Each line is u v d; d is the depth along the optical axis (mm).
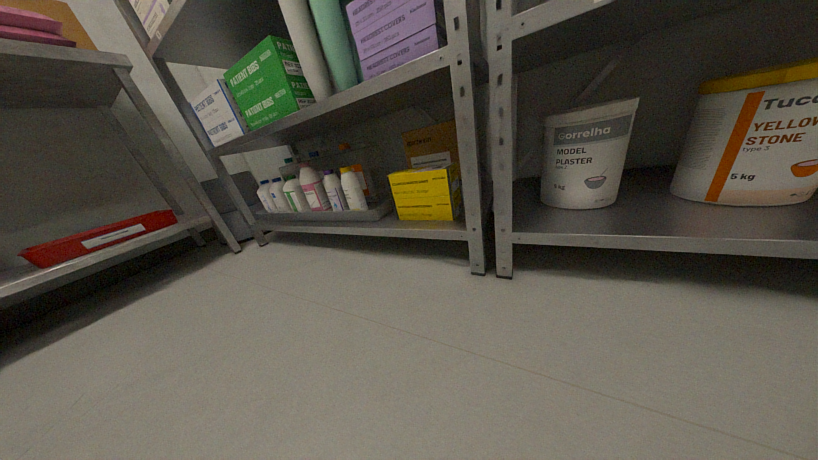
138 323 713
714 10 446
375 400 344
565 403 290
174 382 463
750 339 309
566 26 316
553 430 269
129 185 1160
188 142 1364
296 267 831
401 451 282
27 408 487
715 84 359
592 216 450
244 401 390
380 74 472
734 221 345
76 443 388
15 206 899
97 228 971
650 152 628
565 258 547
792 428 230
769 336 308
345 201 831
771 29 459
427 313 483
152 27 728
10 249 892
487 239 711
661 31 523
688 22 500
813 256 286
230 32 752
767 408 247
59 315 909
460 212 621
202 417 381
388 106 694
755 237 306
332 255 857
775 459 215
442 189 558
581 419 272
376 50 451
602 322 378
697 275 421
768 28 460
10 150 889
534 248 612
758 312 339
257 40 836
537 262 556
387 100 578
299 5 498
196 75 1392
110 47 1100
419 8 385
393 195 642
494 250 646
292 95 599
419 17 391
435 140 710
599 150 424
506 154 396
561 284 474
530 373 331
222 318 635
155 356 550
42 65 677
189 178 953
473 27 679
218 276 914
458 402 317
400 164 1036
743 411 249
